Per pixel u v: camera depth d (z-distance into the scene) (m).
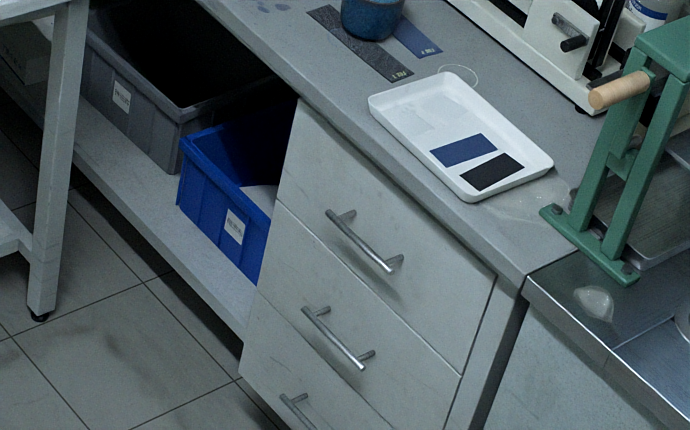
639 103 2.092
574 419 2.260
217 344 3.192
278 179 3.328
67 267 3.270
